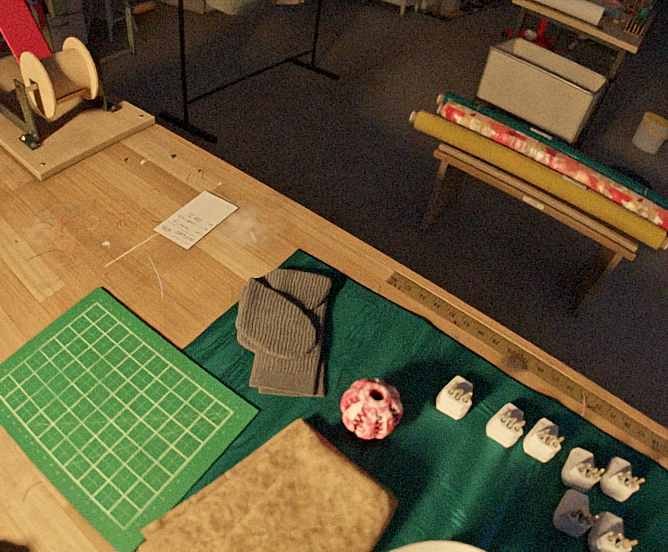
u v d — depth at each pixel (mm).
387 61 3673
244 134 2617
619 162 3126
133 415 506
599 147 3232
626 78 4709
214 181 816
